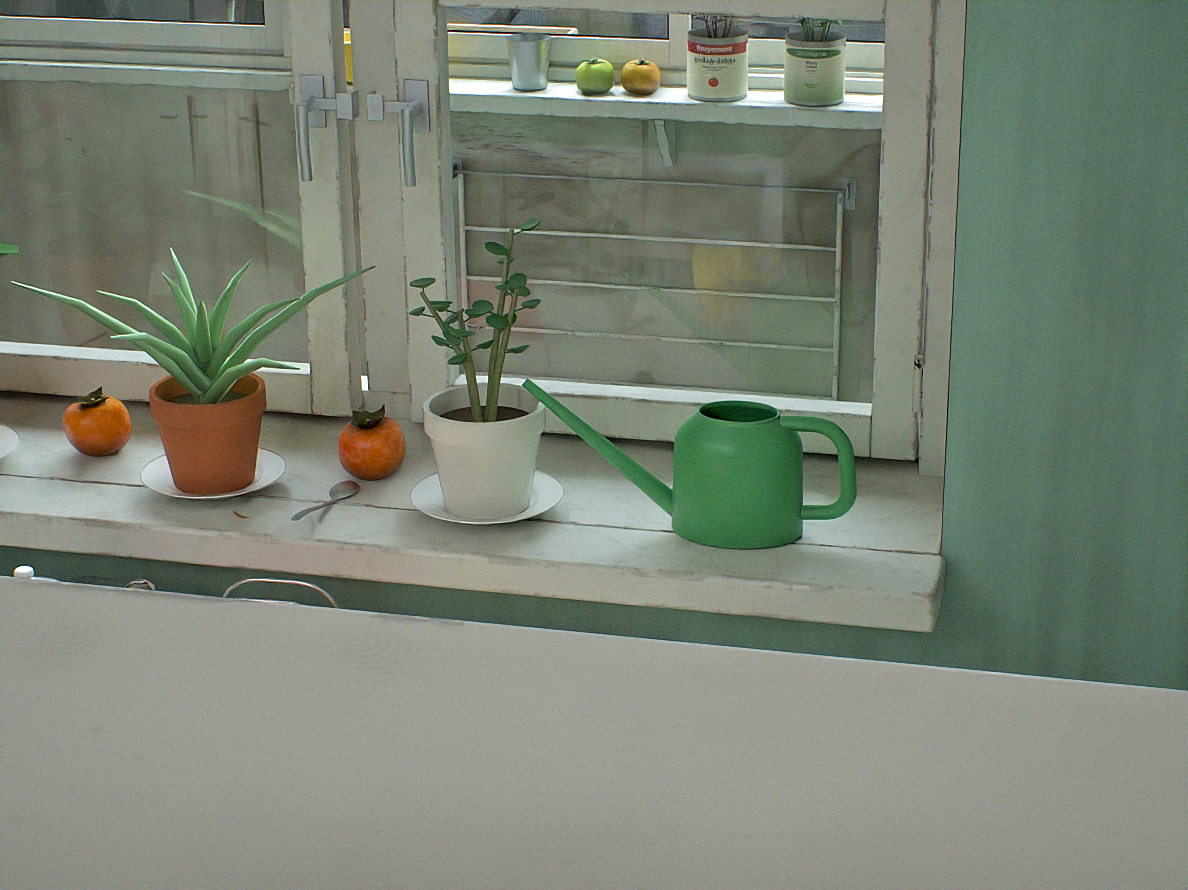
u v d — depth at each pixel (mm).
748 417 2296
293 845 168
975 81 2066
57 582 212
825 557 2234
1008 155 2083
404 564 2271
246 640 199
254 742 182
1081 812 171
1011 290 2127
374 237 2538
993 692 189
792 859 165
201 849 167
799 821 170
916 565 2214
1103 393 2141
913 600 2154
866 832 168
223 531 2312
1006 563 2225
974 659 2269
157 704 189
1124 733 182
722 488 2233
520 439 2277
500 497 2303
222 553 2316
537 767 178
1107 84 2039
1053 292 2118
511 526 2314
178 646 199
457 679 192
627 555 2244
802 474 2259
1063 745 180
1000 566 2227
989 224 2109
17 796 175
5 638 200
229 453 2364
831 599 2173
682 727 184
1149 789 174
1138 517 2176
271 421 2603
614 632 2354
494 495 2300
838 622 2181
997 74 2059
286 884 163
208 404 2332
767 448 2220
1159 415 2135
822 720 185
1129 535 2184
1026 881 162
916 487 2398
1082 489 2179
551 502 2330
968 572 2237
